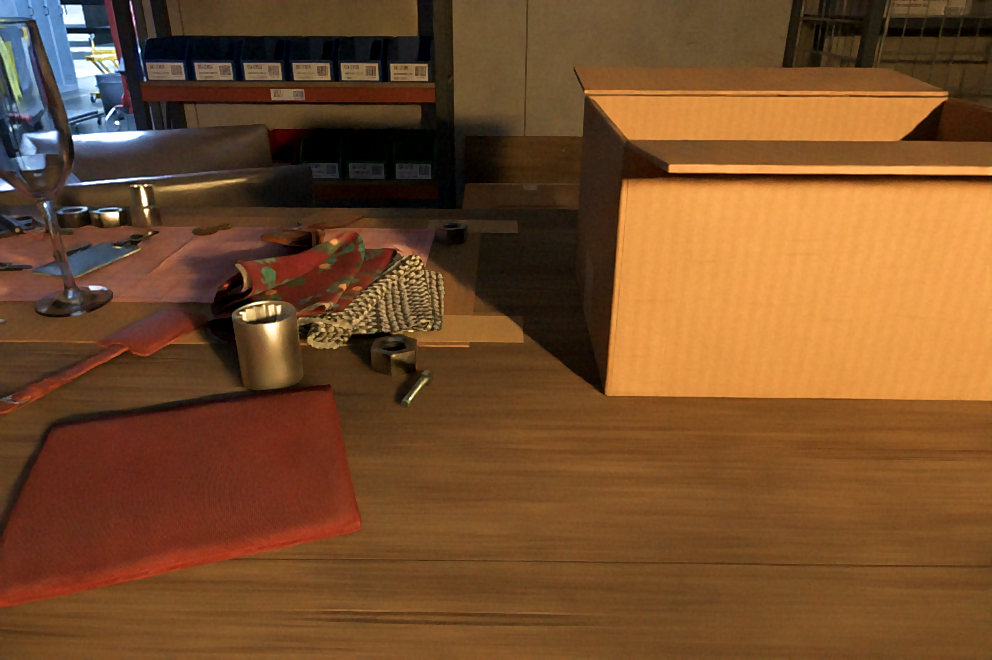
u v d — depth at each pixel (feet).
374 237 2.500
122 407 1.478
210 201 5.450
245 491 1.192
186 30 8.406
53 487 1.199
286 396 1.480
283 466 1.259
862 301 1.422
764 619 0.979
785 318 1.440
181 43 8.371
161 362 1.660
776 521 1.162
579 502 1.205
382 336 1.780
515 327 1.828
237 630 0.960
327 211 2.824
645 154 1.105
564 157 8.879
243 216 2.757
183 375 1.603
